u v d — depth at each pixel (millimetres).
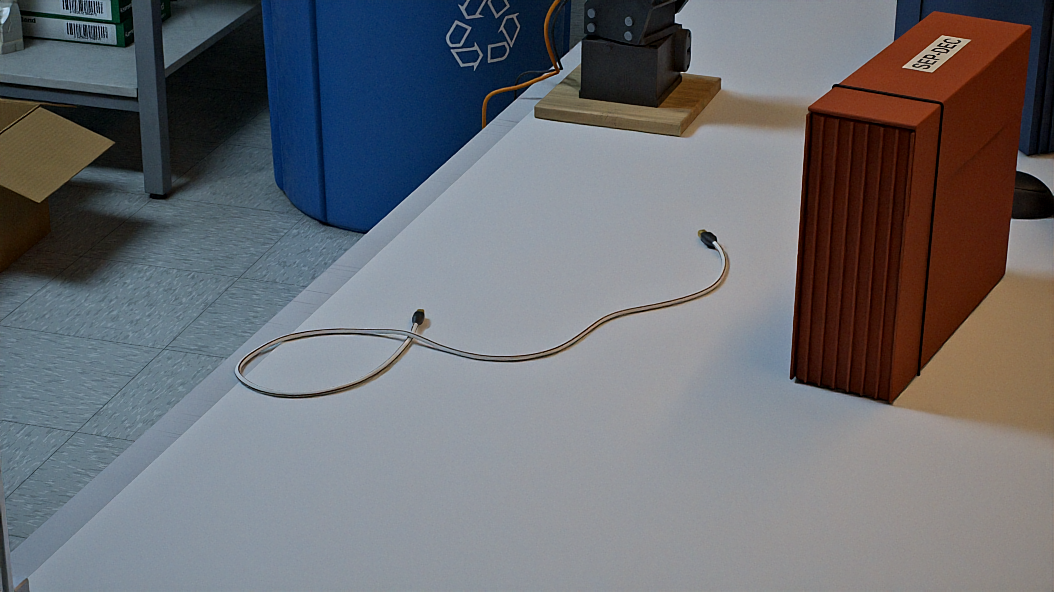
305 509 1644
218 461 1711
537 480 1687
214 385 1835
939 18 1961
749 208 2191
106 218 4163
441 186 2246
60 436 3374
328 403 1801
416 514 1639
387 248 2092
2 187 3900
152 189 4239
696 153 2329
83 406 3465
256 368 1858
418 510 1644
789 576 1564
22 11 4416
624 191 2229
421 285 2015
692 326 1940
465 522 1629
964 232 1893
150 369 3585
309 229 4123
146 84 4153
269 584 1549
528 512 1643
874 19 2762
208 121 4651
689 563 1579
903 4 2531
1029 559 1588
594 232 2132
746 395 1820
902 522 1634
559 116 2411
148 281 3901
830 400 1813
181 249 4032
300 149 4114
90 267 3955
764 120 2423
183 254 4011
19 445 3347
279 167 4241
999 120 1913
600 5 2397
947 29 1932
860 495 1670
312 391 1810
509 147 2341
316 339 1910
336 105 4006
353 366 1863
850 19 2761
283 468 1701
